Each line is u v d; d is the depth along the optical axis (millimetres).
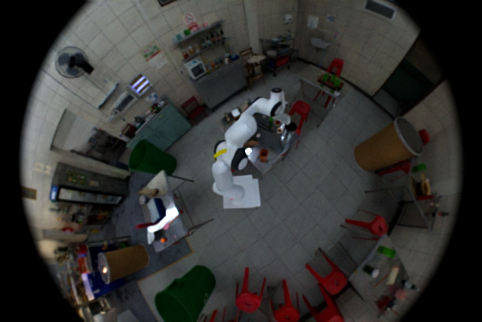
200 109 2226
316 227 1259
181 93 1955
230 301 1067
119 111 1311
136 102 1465
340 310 520
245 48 1919
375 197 1131
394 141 689
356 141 1511
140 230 1772
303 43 2138
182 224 938
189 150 2188
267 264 1219
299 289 975
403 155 625
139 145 1609
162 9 653
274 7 1274
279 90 515
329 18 1126
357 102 1766
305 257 1145
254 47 1949
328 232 1189
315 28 1558
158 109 1581
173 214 993
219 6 981
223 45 1642
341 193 1323
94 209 1573
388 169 987
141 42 857
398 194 981
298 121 1898
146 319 889
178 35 1038
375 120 1525
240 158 460
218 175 510
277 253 1251
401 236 590
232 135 445
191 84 1943
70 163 939
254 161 1016
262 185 1639
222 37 1430
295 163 1646
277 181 1612
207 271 1253
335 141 1610
